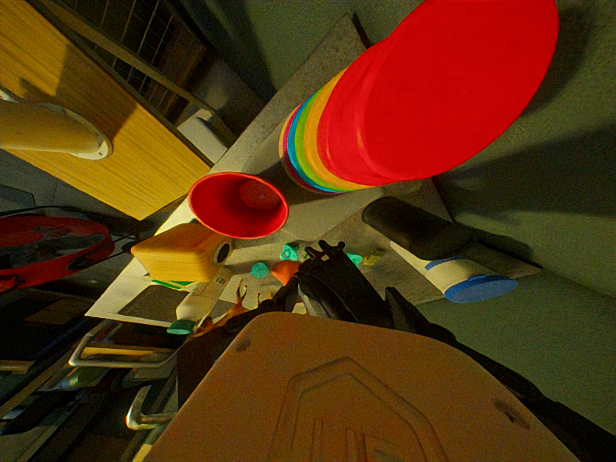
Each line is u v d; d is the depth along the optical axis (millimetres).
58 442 866
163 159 325
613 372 143
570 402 144
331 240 305
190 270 198
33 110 224
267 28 234
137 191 371
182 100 730
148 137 297
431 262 221
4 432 642
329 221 269
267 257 332
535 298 203
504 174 146
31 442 1156
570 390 148
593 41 67
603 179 99
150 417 322
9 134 202
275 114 164
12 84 240
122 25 467
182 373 56
